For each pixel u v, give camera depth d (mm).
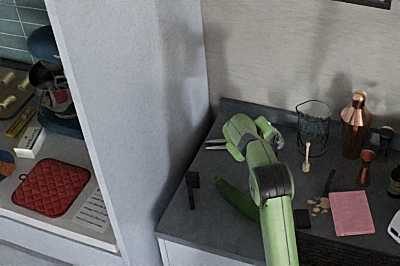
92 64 1175
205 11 1659
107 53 1222
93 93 1205
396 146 1701
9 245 1838
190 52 1655
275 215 989
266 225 1001
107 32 1202
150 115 1495
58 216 1581
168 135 1637
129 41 1301
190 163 1859
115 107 1309
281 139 1747
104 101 1256
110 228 1549
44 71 1839
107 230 1545
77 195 1630
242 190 1648
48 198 1625
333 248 1474
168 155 1670
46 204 1609
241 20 1633
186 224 1578
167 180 1704
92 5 1124
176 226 1576
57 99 1713
